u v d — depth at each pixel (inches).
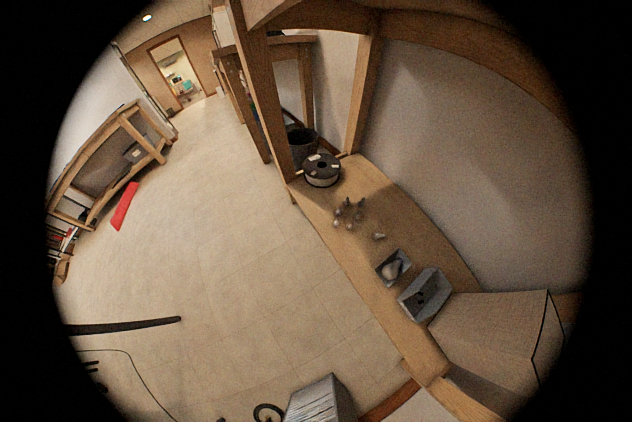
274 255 27.37
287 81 37.42
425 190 20.76
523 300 5.04
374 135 24.20
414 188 22.74
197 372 15.10
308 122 36.09
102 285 18.87
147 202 36.11
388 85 15.34
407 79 12.54
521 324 3.94
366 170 26.52
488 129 8.16
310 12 5.90
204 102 101.64
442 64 7.93
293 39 15.50
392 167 24.91
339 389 13.70
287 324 21.40
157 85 65.36
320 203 22.85
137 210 34.55
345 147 28.66
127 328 8.47
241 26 4.84
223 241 28.76
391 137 21.17
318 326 21.28
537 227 6.32
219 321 20.86
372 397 14.46
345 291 24.05
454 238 19.03
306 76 24.31
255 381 15.99
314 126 41.68
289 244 28.45
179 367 14.73
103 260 23.37
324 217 21.61
